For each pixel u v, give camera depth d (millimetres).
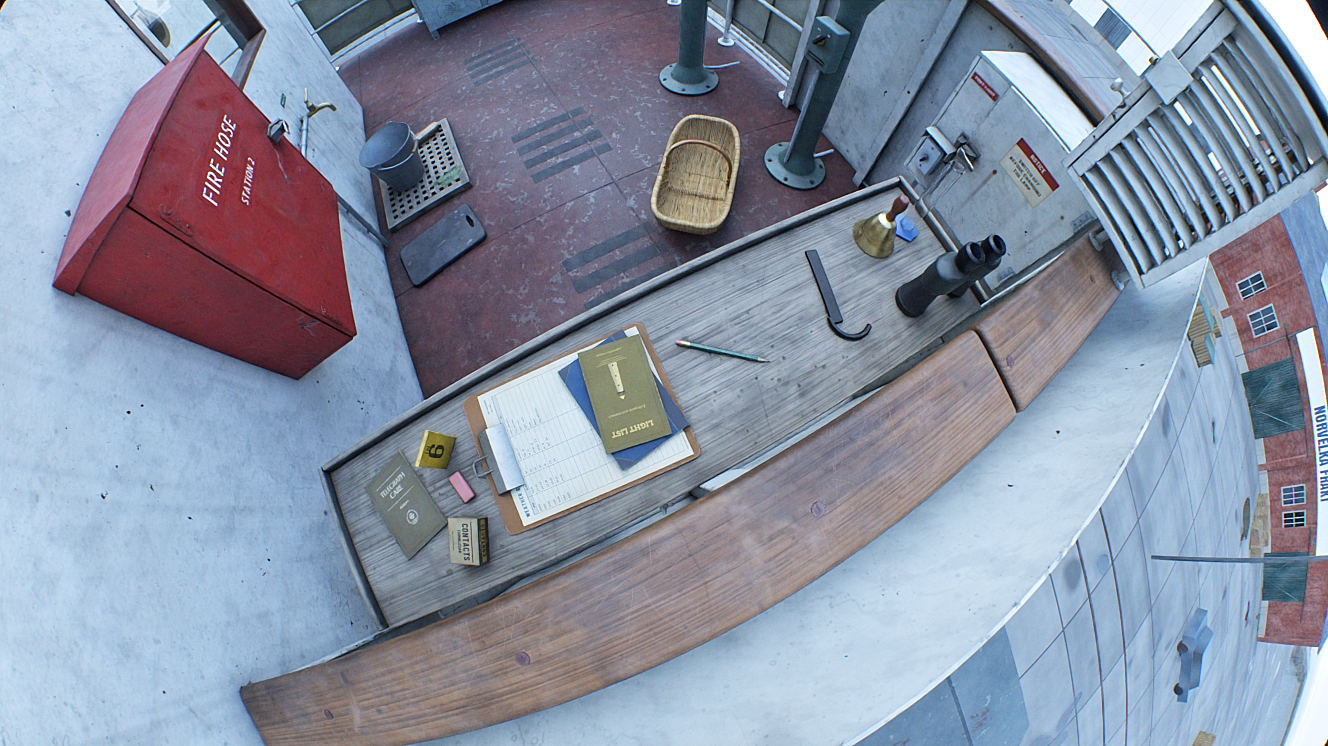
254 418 603
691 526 343
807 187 1677
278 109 928
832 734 243
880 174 1589
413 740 294
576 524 593
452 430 625
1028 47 626
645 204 1681
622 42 1959
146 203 241
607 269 1616
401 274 1642
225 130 424
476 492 604
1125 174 280
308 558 598
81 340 205
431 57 2021
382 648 319
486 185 1729
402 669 312
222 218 417
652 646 321
